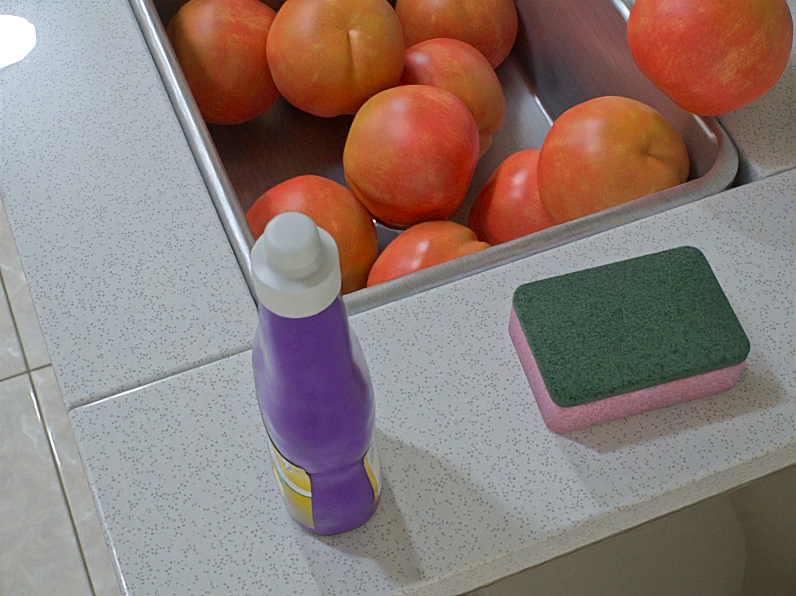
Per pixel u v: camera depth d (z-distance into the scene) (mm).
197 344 620
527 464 586
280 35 765
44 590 1494
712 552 679
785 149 692
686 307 596
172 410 600
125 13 745
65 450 1595
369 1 764
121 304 633
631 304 597
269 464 585
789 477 630
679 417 600
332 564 559
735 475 600
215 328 626
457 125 742
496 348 621
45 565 1511
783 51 655
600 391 571
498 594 599
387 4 779
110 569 1509
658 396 590
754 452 591
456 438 593
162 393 605
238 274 644
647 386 578
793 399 606
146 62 724
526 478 582
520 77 914
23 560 1514
